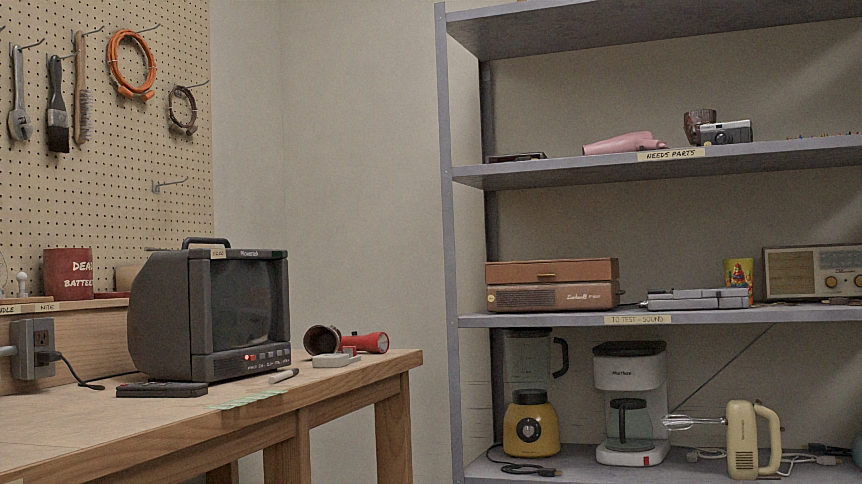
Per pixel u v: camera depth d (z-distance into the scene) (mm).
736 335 2283
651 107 2380
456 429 2083
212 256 1514
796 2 2040
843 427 2180
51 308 1560
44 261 1659
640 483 1936
